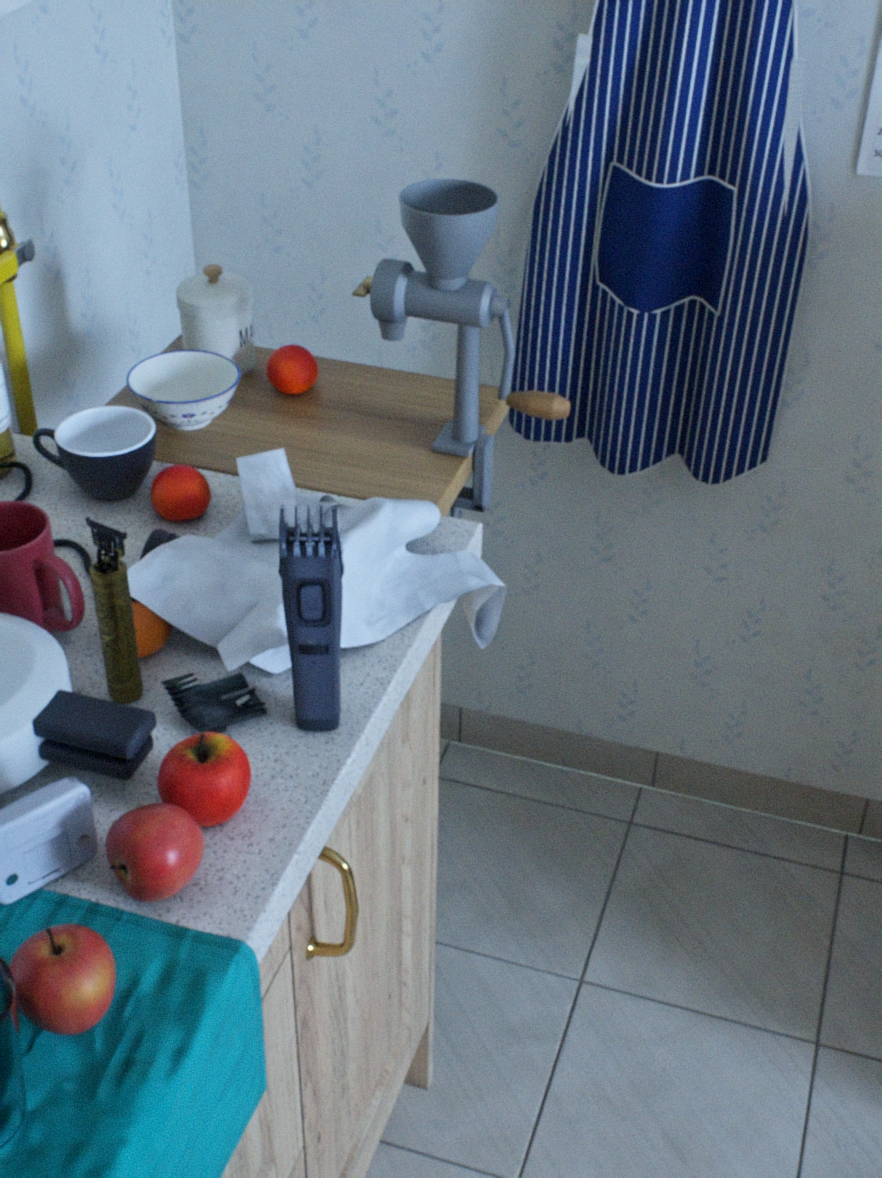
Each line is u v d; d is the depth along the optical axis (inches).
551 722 95.09
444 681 96.03
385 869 58.88
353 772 45.86
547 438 79.93
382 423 62.23
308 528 41.83
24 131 65.44
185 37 76.56
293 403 63.53
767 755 91.01
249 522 53.88
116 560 44.37
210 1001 37.68
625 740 93.97
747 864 90.17
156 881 39.05
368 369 66.19
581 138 70.29
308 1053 53.12
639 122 69.27
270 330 85.05
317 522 55.83
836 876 89.48
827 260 72.48
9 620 46.15
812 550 81.89
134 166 75.39
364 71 74.54
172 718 46.71
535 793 94.94
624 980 82.83
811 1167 73.52
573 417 79.19
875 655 84.44
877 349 74.21
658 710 91.74
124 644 45.86
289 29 74.54
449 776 96.11
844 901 87.84
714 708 90.26
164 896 39.61
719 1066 78.27
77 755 43.00
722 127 68.55
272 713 46.98
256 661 48.12
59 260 70.30
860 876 89.56
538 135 73.55
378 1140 67.43
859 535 80.44
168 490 54.73
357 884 55.22
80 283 72.56
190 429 61.55
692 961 83.99
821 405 76.87
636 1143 74.47
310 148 77.85
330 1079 56.86
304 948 50.04
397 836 60.13
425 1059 75.29
